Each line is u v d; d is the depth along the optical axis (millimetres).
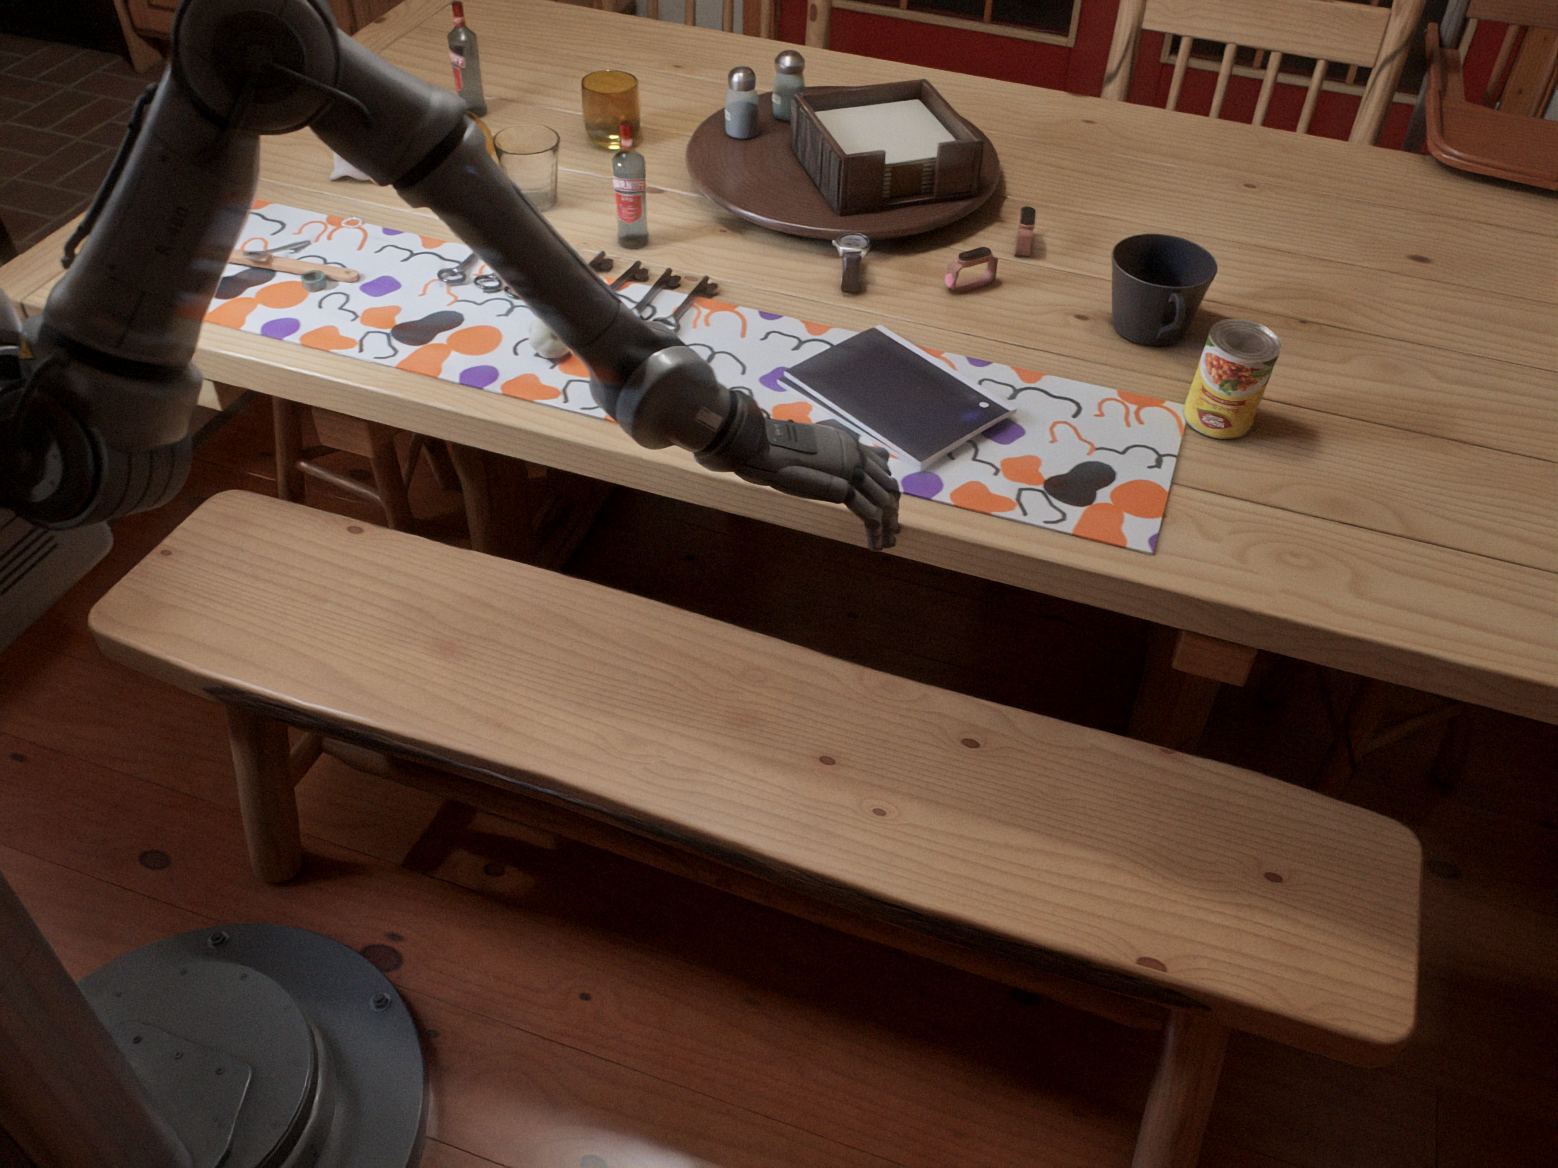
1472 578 1310
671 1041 1753
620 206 1655
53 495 860
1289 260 1729
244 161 823
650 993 1800
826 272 1670
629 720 1544
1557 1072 1764
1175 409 1485
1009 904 1387
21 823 1959
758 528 2472
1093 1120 1697
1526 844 2023
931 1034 1772
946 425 1424
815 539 2456
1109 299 1648
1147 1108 1556
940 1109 1700
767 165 1784
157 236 827
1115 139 1957
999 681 2223
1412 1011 1316
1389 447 1455
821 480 1053
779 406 1465
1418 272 1719
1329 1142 1687
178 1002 1617
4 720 2094
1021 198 1822
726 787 1481
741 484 1379
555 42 2133
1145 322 1548
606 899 1901
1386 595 1288
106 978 1738
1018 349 1564
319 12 791
